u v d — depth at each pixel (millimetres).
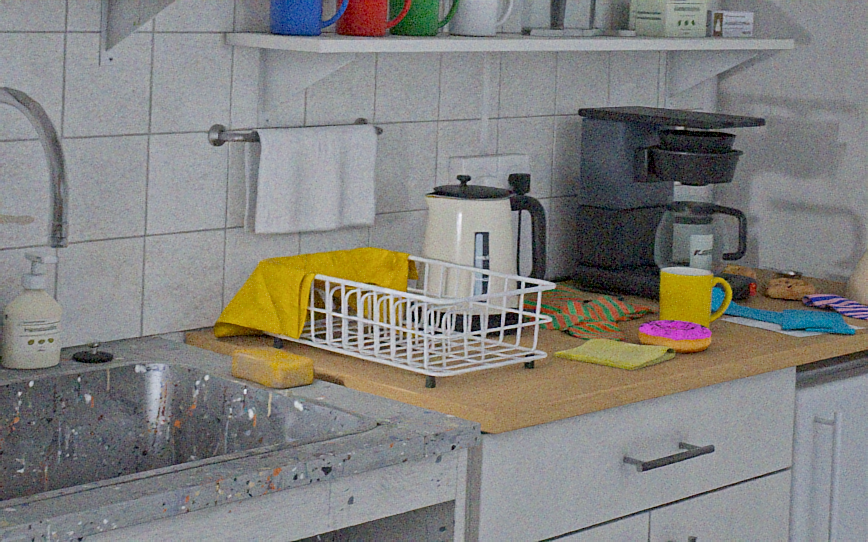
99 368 2414
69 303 2538
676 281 2801
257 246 2777
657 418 2523
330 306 2554
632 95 3415
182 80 2661
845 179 3411
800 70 3482
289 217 2718
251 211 2717
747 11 3567
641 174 3146
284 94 2736
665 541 2548
